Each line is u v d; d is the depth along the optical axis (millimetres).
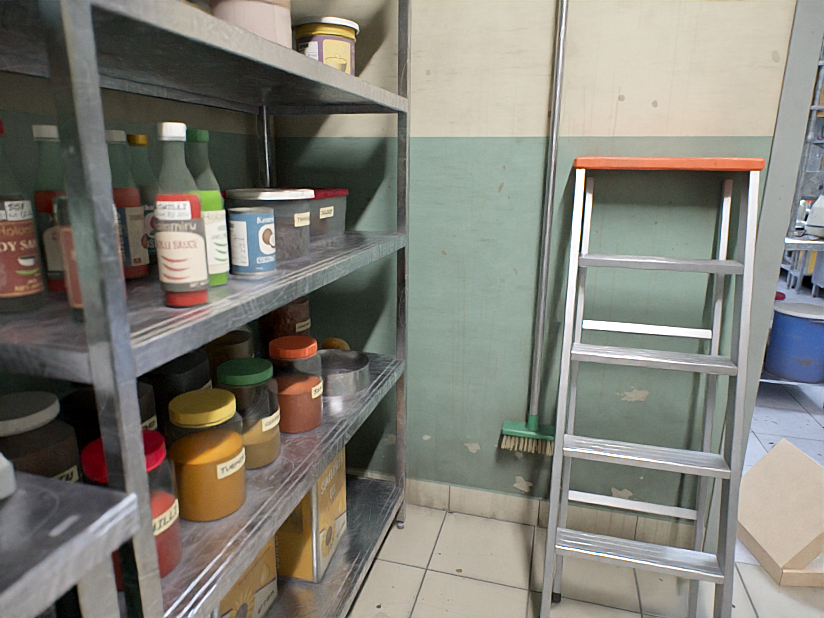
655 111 1458
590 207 1510
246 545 847
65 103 495
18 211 675
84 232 524
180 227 703
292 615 1271
